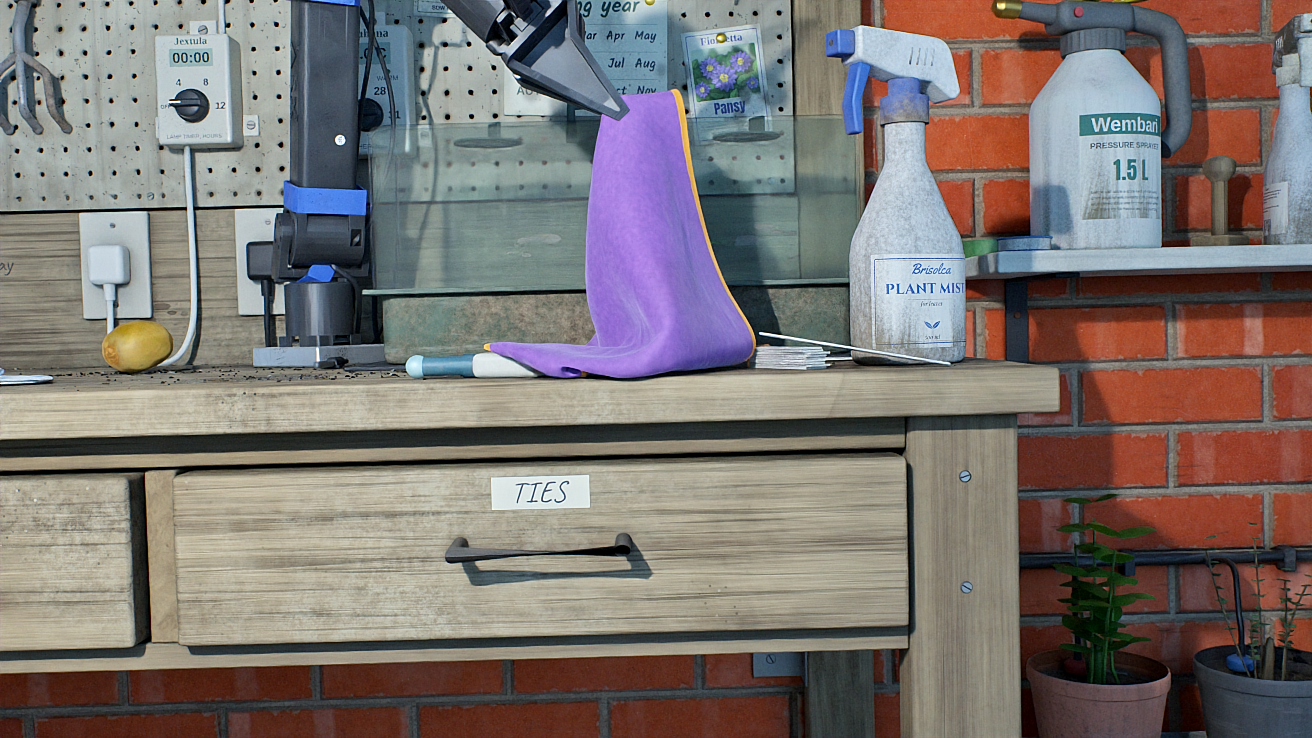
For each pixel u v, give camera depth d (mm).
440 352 989
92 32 1292
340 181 1103
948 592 779
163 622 780
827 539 764
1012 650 781
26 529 758
